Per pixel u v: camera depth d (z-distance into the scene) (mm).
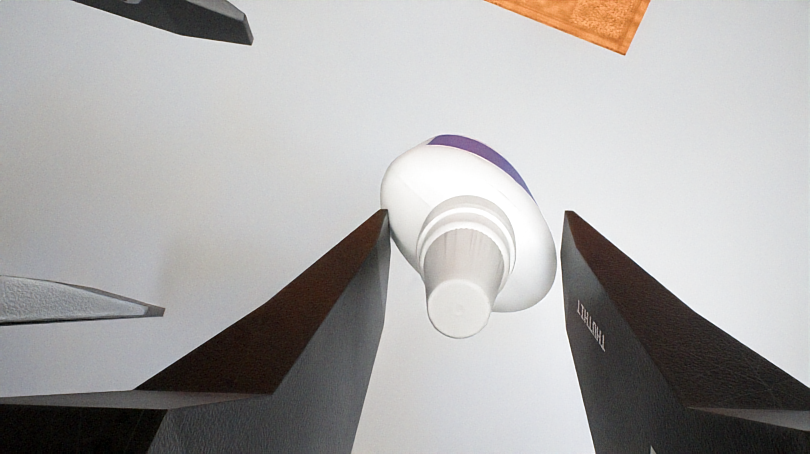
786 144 431
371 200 455
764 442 56
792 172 428
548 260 125
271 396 75
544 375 429
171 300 462
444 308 79
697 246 429
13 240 480
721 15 445
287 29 477
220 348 84
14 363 468
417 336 441
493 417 429
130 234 471
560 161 445
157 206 471
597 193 440
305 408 86
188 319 459
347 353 102
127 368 459
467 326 80
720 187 432
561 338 431
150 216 471
